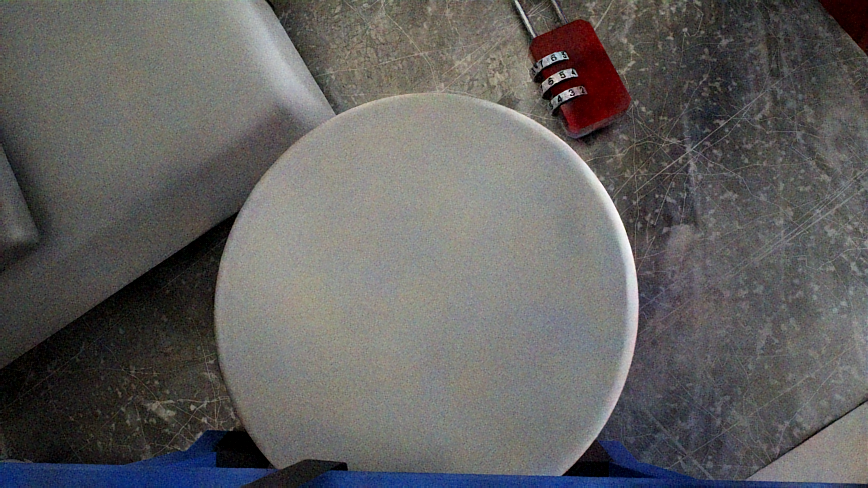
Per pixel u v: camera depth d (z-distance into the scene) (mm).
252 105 192
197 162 197
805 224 212
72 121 202
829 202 212
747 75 224
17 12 214
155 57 200
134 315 253
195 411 241
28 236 186
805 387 204
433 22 251
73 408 251
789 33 224
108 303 256
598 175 228
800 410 203
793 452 200
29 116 205
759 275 212
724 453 205
